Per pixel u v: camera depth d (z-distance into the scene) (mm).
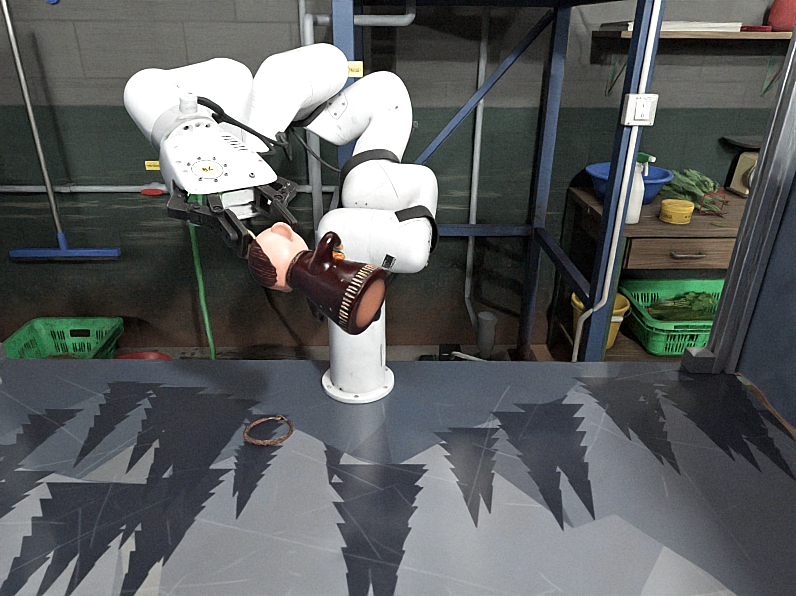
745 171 2265
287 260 525
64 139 2281
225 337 2684
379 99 977
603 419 909
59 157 2310
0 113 2232
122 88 2205
